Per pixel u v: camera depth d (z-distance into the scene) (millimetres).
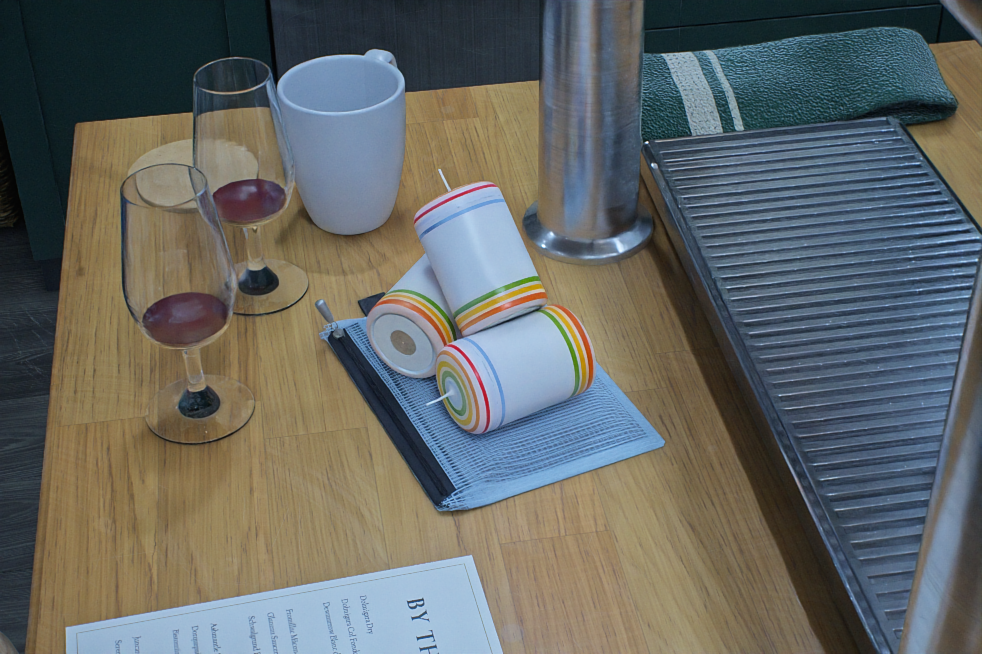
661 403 944
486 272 890
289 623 808
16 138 2466
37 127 2461
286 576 835
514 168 1162
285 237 1094
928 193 1078
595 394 933
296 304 1031
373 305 1024
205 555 849
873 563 830
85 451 918
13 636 2081
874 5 2570
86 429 934
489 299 888
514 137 1198
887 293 983
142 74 2446
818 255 1018
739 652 788
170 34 2415
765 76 1199
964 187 1130
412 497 882
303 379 968
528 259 907
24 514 2267
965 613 443
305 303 1031
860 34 1216
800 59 1210
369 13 2425
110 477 900
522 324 897
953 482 432
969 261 1010
